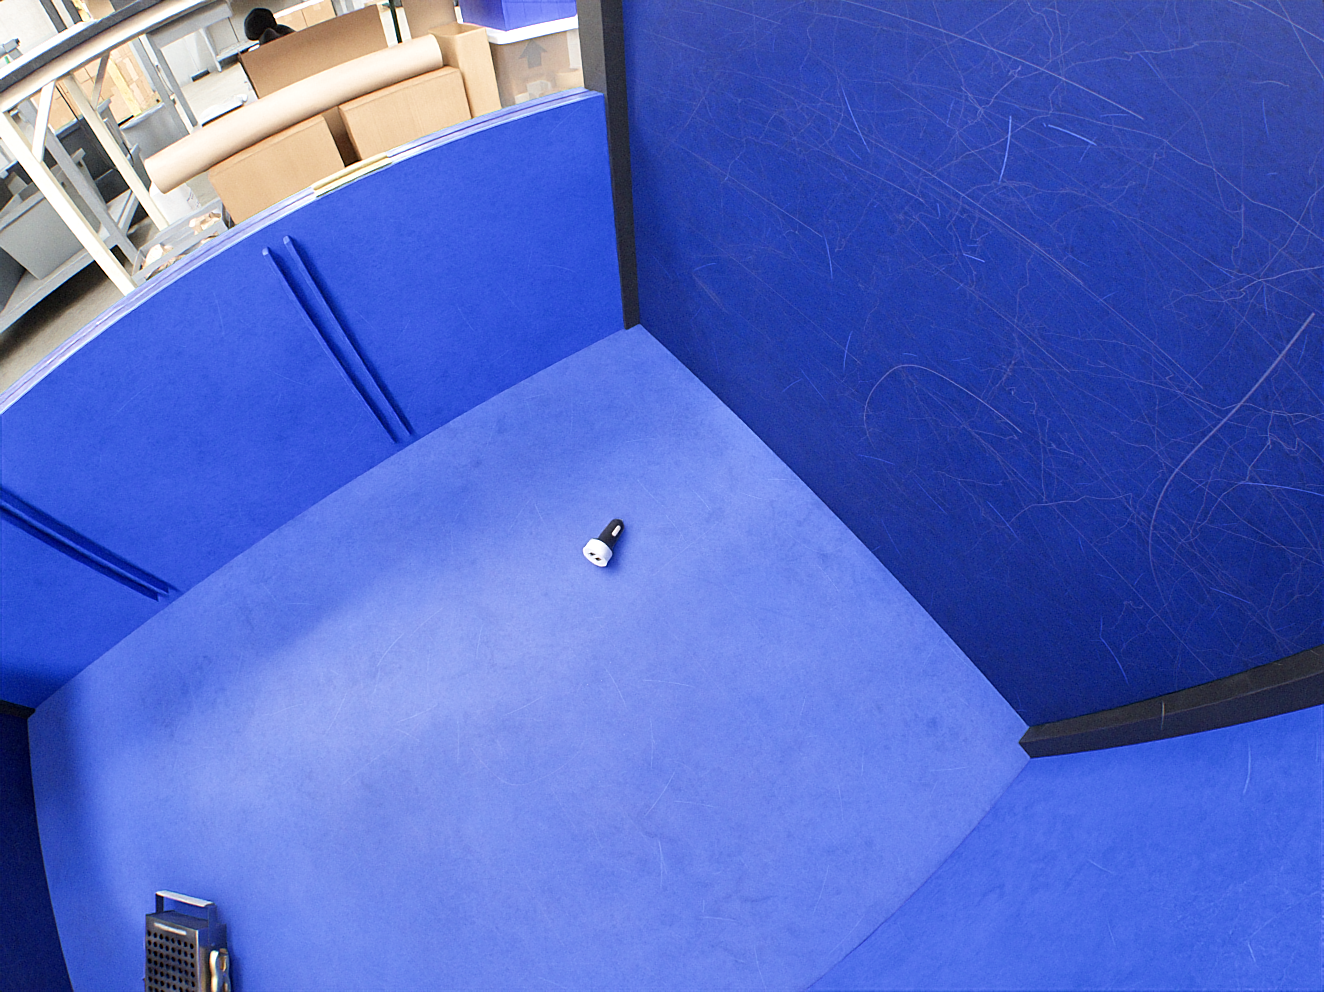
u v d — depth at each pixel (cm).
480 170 43.7
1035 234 23.4
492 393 67.5
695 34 33.7
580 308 66.3
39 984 21.2
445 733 46.0
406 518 58.4
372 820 40.9
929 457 40.9
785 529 57.6
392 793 42.5
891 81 24.7
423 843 40.2
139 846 35.4
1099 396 25.0
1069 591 33.6
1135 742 29.9
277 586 53.5
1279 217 12.1
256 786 41.3
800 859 40.0
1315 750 14.0
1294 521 16.5
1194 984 10.7
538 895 38.3
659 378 69.2
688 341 65.8
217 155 96.5
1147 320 20.2
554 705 47.8
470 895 38.0
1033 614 38.2
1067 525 31.4
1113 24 13.4
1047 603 36.2
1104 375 24.1
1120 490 26.3
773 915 37.4
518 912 37.4
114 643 47.6
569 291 62.9
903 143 26.9
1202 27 10.5
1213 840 16.3
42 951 24.1
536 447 63.5
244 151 101.4
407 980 33.0
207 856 36.5
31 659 38.1
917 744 45.0
